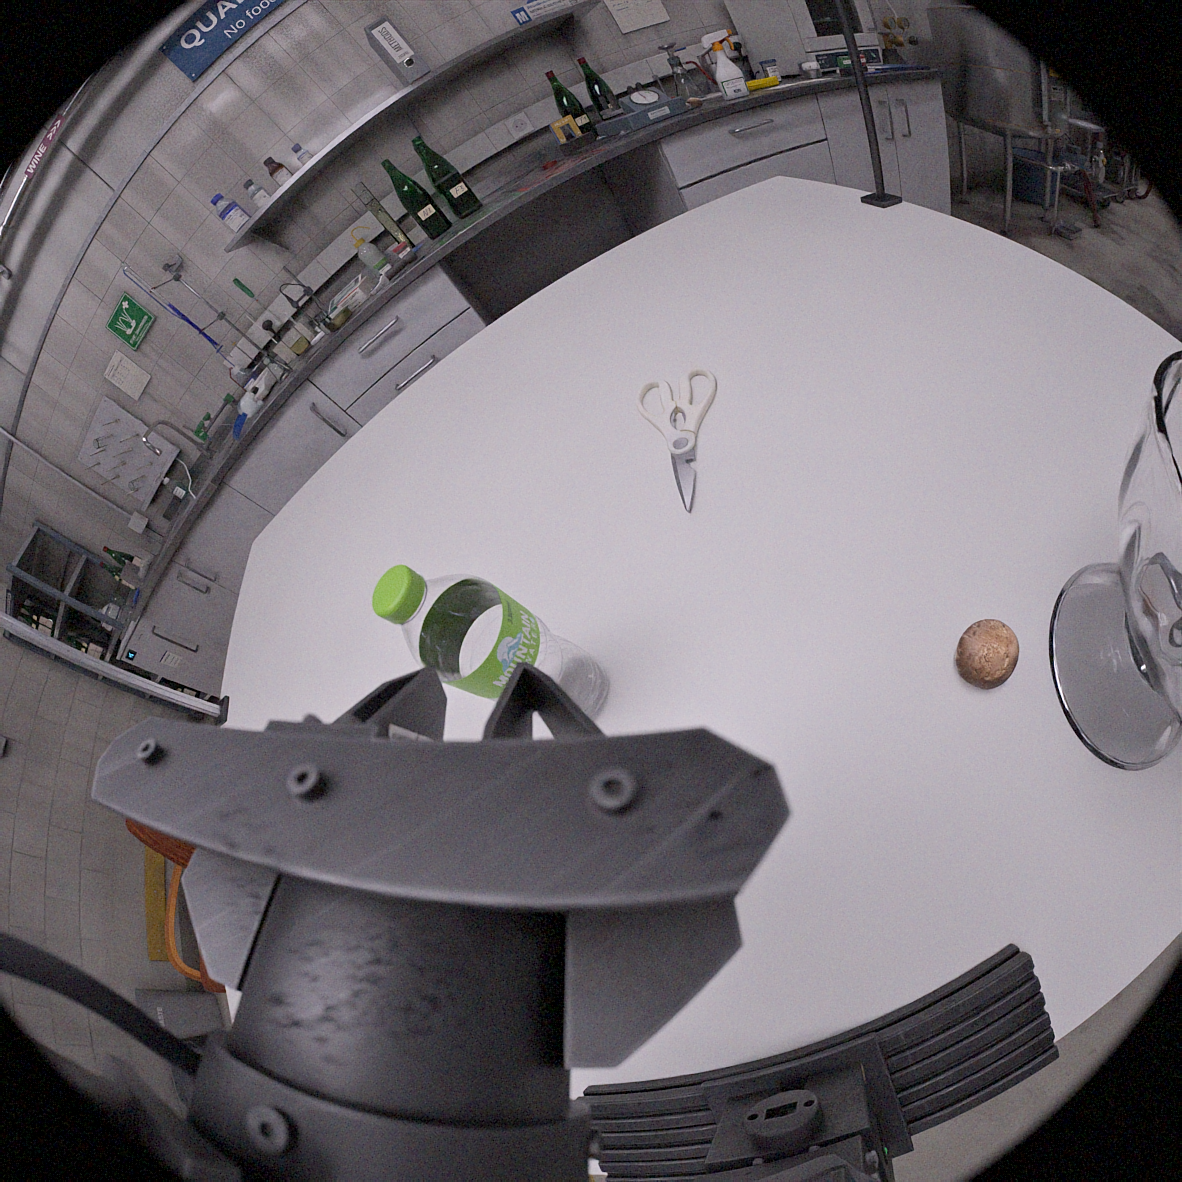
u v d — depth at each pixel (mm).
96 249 633
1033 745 169
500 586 452
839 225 476
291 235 1033
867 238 433
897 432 308
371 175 975
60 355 812
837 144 729
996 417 259
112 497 1415
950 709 212
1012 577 216
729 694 296
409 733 98
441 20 556
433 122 884
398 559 574
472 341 839
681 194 871
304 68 546
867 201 467
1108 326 193
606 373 539
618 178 1083
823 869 212
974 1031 92
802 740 257
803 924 200
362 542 654
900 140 682
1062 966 89
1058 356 231
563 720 103
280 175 769
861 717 243
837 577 291
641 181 981
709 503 374
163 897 1510
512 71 787
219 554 1314
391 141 896
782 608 303
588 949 51
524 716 109
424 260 839
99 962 868
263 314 1186
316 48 499
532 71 800
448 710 413
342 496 792
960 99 589
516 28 563
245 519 1258
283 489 1238
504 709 90
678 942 50
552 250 1371
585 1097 172
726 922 51
